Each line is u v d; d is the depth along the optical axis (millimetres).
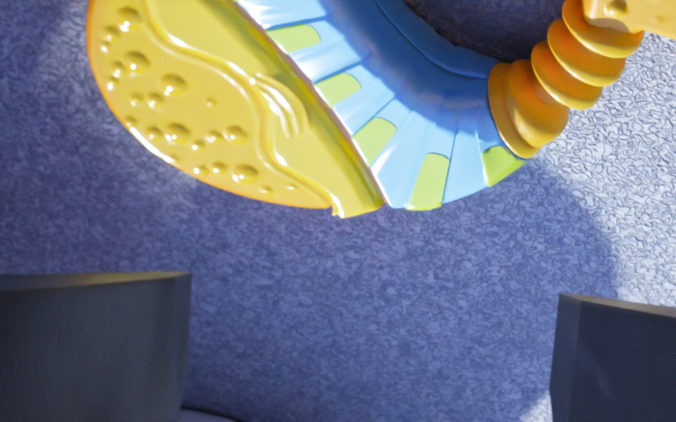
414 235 364
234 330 401
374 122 306
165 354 144
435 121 306
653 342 130
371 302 383
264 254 378
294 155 315
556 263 361
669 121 325
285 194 323
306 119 308
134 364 135
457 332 385
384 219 362
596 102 308
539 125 308
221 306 395
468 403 403
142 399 138
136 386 136
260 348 404
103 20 299
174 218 376
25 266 400
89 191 375
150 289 137
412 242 365
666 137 328
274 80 302
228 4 294
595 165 337
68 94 354
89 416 124
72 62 347
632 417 134
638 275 358
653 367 129
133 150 362
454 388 400
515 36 317
